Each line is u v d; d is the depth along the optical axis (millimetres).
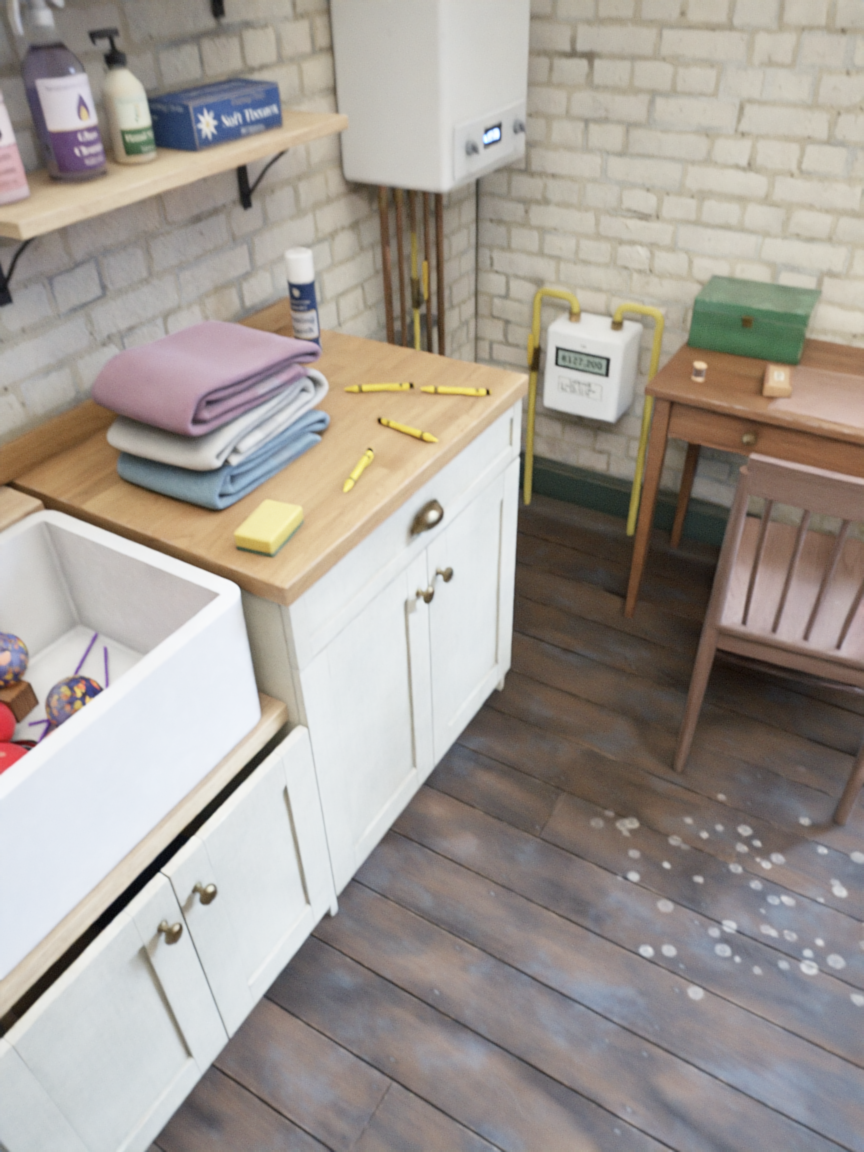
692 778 2093
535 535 2893
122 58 1324
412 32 1764
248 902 1483
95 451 1577
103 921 1684
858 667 1757
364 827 1811
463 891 1874
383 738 1755
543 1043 1621
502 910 1836
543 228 2558
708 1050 1603
